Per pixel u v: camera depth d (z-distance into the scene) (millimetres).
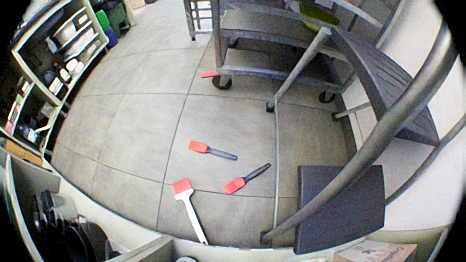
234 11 546
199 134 594
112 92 716
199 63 802
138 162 531
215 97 680
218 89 704
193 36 893
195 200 478
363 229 214
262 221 447
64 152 513
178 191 474
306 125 622
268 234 355
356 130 511
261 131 604
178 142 577
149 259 184
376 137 87
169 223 433
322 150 567
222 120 625
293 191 494
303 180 286
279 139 589
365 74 119
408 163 204
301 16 318
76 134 576
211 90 700
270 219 450
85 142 557
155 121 620
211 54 841
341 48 161
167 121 620
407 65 187
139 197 467
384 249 144
